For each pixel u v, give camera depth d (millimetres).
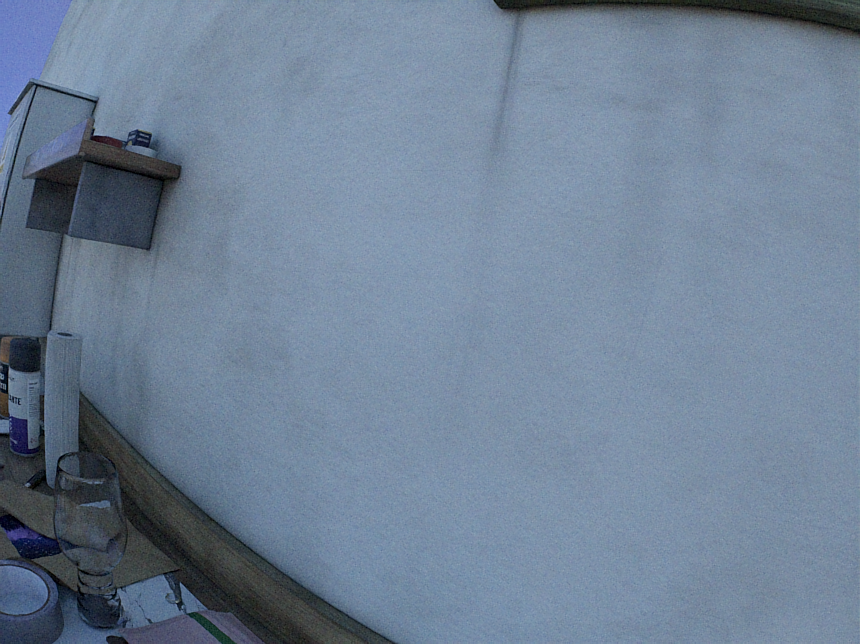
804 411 242
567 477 329
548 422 341
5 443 640
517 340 359
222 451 542
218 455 547
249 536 510
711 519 269
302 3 542
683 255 297
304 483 465
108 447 706
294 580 467
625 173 322
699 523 273
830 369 233
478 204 385
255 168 546
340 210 464
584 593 310
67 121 945
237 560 492
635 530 297
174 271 631
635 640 282
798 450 241
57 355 576
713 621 252
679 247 299
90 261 853
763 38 259
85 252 880
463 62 402
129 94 849
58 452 582
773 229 262
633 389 310
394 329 419
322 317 465
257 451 506
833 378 232
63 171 686
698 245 292
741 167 275
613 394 317
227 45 631
